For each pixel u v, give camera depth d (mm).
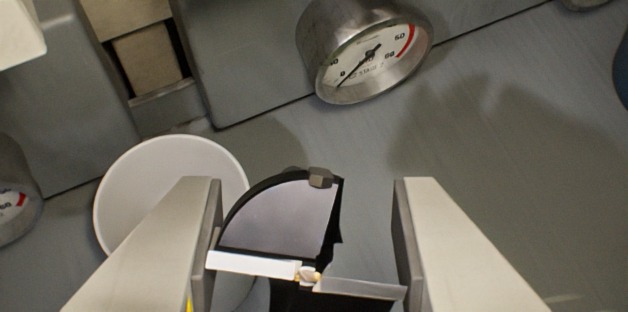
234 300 415
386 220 454
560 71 499
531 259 440
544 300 429
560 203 456
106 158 403
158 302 118
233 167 369
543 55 505
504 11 450
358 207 459
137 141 403
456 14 430
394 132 482
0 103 332
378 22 341
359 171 470
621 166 466
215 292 379
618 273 434
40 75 328
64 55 323
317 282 130
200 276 127
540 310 118
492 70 501
